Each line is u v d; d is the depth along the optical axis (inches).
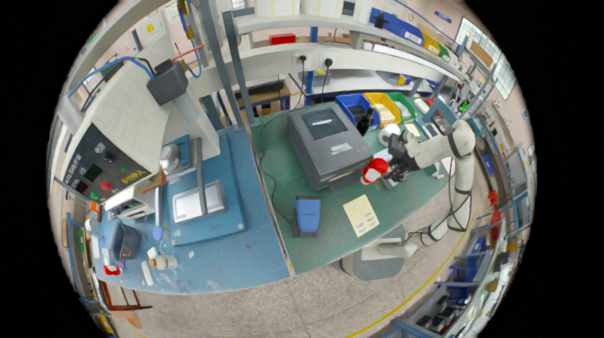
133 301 27.17
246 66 19.33
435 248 42.92
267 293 40.19
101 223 17.86
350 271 36.16
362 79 38.62
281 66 21.37
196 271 17.87
